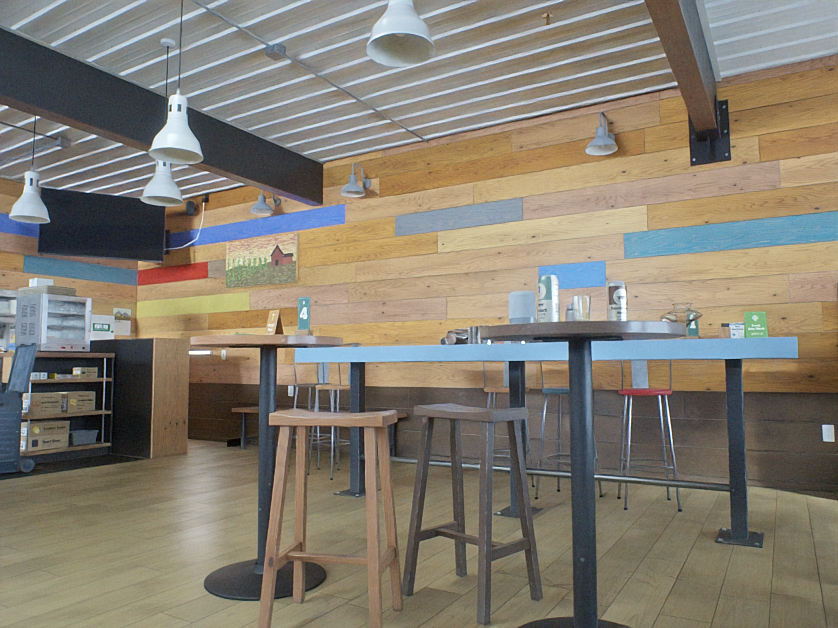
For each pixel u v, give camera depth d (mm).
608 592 2509
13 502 4174
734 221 4828
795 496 4266
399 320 6345
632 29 4225
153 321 8353
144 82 4983
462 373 5943
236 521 3689
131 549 3117
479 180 5986
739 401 3276
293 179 6561
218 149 5691
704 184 4954
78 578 2683
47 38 4283
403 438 6228
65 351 6278
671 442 3945
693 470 4855
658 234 5110
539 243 5633
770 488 4551
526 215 5717
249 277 7427
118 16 3992
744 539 3212
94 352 6816
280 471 2186
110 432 6509
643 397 5085
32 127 5683
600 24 4163
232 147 5840
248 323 7437
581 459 1998
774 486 4565
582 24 4163
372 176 6642
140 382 6370
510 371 3949
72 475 5221
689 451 4880
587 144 5466
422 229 6279
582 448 2000
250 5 3924
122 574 2740
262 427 2713
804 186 4595
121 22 4098
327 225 6914
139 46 4415
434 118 5768
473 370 5886
